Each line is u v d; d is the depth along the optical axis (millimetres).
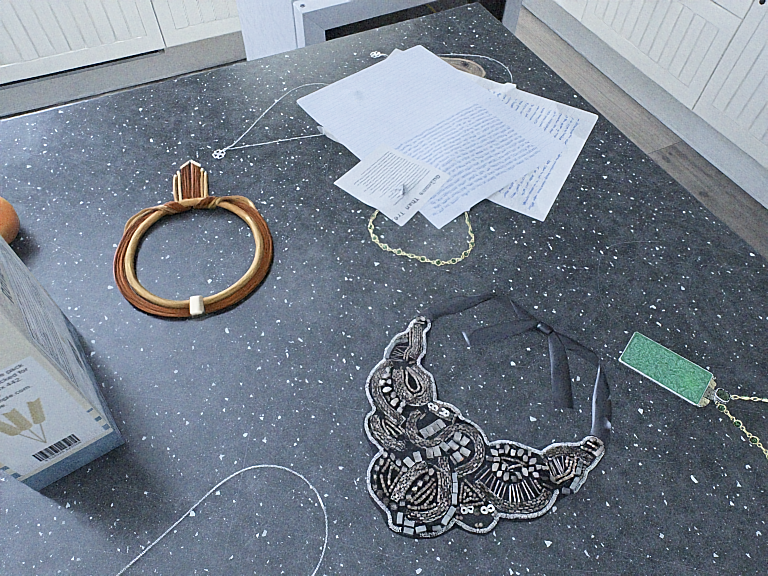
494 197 655
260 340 541
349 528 445
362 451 480
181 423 492
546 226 632
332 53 817
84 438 443
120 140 700
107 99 745
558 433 493
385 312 562
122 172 668
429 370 525
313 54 814
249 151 694
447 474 466
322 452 479
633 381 523
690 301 576
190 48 2230
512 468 472
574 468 472
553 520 451
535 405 507
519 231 627
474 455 477
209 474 467
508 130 721
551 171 682
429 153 686
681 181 1982
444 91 767
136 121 721
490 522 447
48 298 492
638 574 431
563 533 446
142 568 427
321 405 503
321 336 544
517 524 449
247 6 1288
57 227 618
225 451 478
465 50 827
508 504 455
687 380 520
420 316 558
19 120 717
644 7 1982
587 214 643
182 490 460
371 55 814
